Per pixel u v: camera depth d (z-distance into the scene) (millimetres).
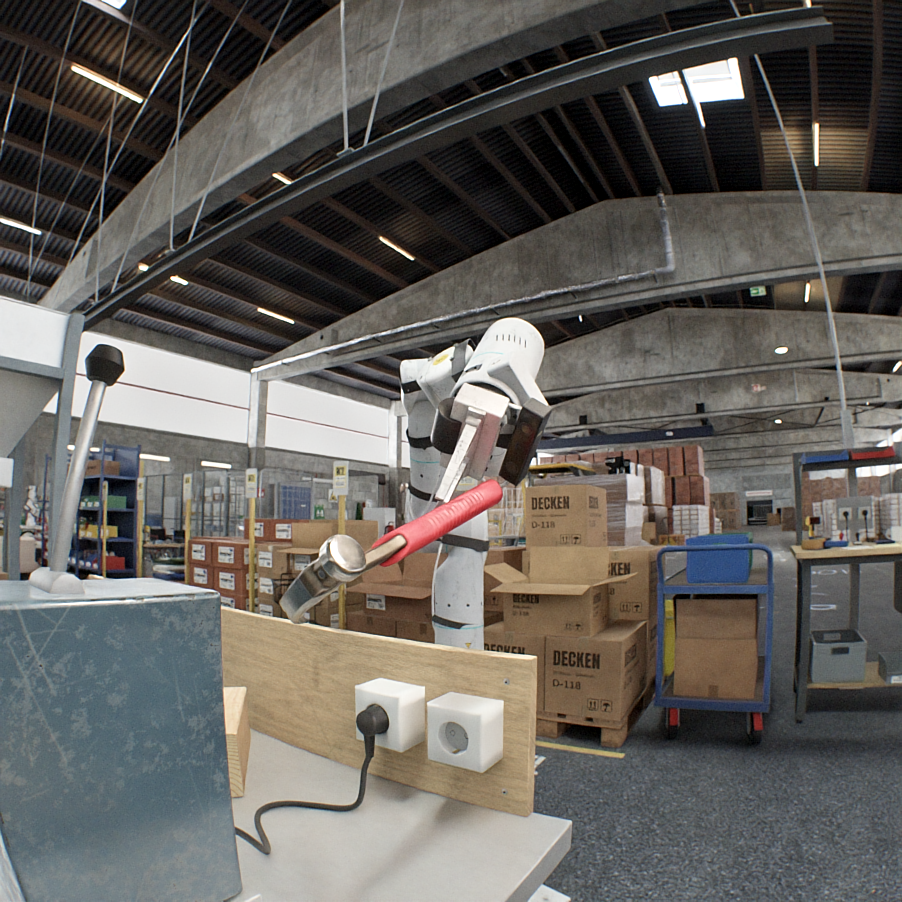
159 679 355
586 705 2483
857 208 10143
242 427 20292
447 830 535
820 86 7518
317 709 747
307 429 23212
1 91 6618
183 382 18158
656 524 23752
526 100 1779
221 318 16809
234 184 8109
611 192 13171
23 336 1198
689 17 7042
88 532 5769
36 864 239
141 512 5068
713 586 2351
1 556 6291
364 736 608
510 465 712
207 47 7651
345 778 665
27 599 286
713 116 9491
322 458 23646
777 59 7321
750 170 10989
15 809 241
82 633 311
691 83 8920
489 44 5428
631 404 30100
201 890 342
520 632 2757
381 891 415
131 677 336
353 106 6511
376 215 13541
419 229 14487
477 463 698
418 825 546
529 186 13169
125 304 3502
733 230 11845
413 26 6339
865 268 10025
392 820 556
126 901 285
